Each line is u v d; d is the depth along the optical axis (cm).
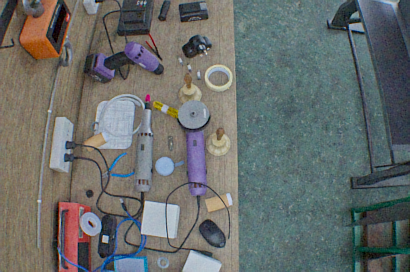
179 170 105.2
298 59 216.7
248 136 198.9
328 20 225.6
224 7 124.9
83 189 101.5
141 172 98.5
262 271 176.2
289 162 195.5
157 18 122.0
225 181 104.9
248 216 185.2
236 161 106.9
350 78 215.1
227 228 100.6
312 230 184.1
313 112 205.8
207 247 98.5
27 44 63.9
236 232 100.3
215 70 115.7
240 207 186.5
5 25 55.3
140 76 114.1
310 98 208.5
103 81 109.9
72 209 86.9
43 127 80.9
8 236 59.2
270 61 214.9
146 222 90.9
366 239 179.0
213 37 120.2
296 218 185.9
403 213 151.4
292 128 201.8
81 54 107.4
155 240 98.3
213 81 114.7
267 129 200.8
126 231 98.0
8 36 58.0
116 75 113.9
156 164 103.7
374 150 200.5
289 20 226.5
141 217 100.2
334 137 201.6
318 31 225.3
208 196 103.2
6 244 57.8
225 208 102.4
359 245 177.3
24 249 65.9
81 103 110.2
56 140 86.9
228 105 112.4
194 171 99.0
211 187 104.1
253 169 193.3
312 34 224.0
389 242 183.0
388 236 184.1
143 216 91.4
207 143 107.2
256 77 210.8
